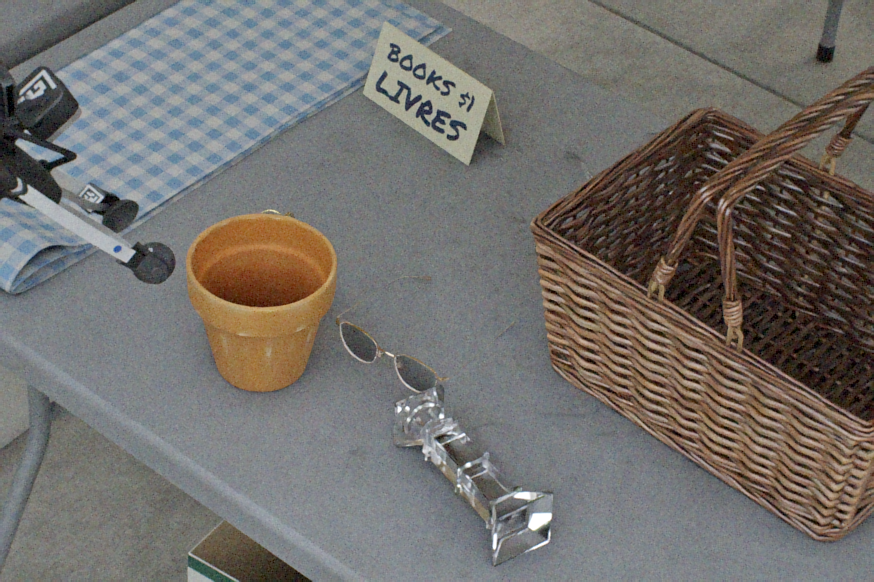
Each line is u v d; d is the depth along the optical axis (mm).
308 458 2191
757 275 2378
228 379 2254
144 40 2678
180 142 2532
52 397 2284
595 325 2209
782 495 2158
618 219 2298
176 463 2187
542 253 2196
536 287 2397
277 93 2610
